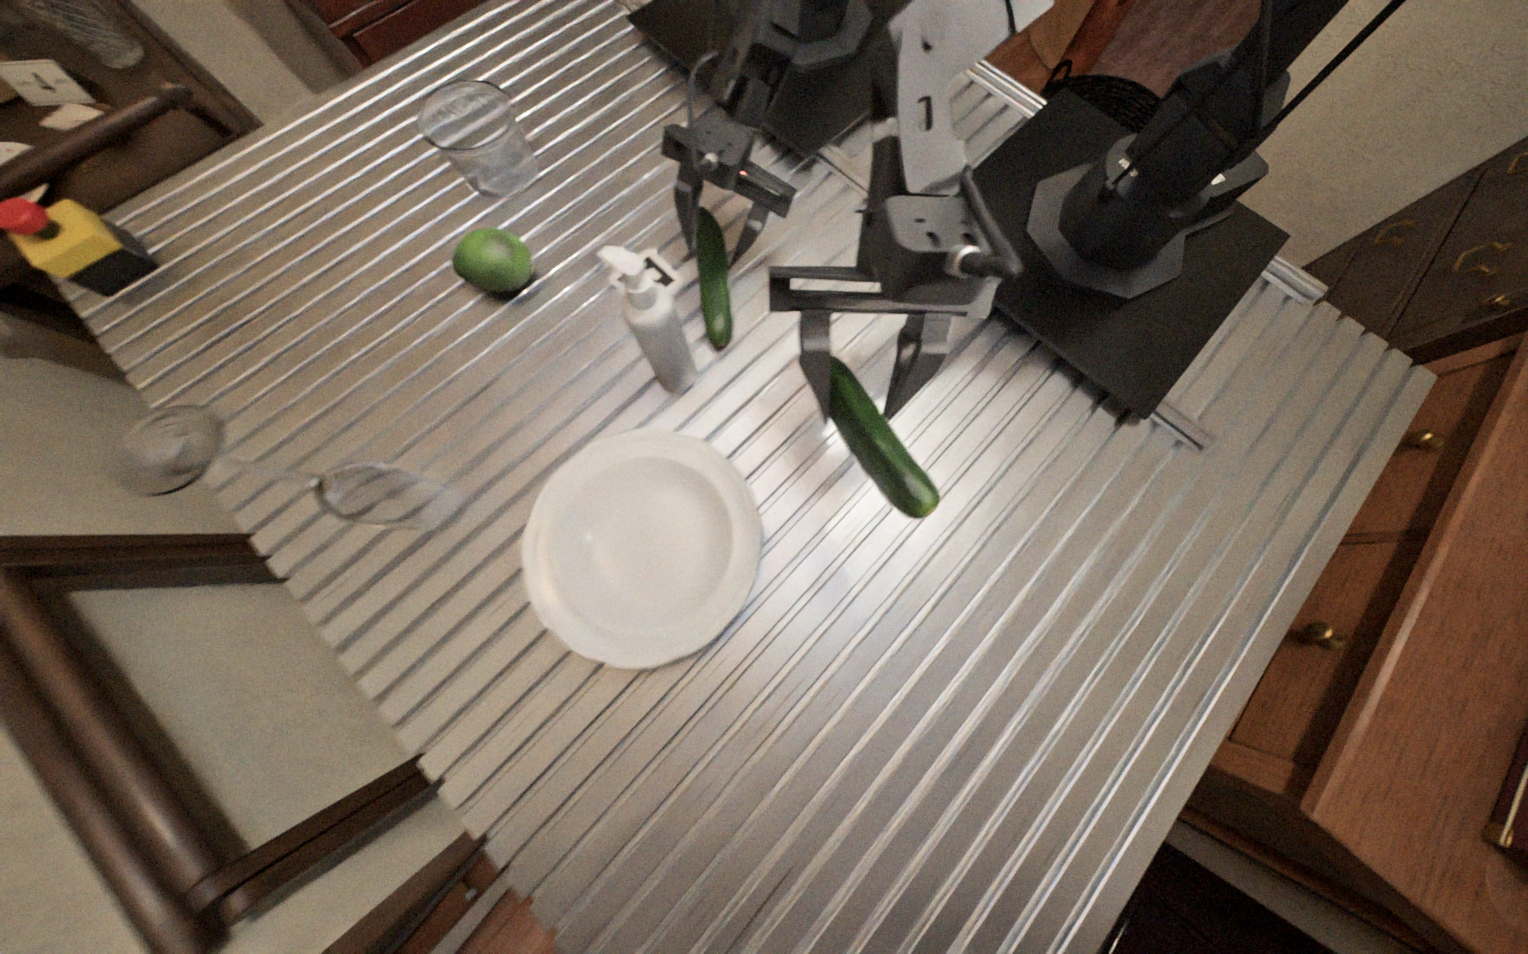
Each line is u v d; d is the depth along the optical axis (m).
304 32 1.020
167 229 0.530
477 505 0.456
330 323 0.512
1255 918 0.696
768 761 0.404
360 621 0.424
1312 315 0.555
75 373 0.726
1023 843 0.400
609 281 0.532
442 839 0.569
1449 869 0.424
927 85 0.201
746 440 0.491
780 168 0.586
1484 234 0.826
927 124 0.256
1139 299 0.518
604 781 0.396
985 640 0.449
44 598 0.420
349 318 0.507
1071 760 0.412
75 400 0.684
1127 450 0.496
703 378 0.502
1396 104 1.024
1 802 0.341
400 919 0.738
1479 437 0.563
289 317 0.506
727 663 0.425
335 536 0.447
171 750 0.440
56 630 0.406
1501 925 0.414
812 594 0.456
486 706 0.408
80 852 0.350
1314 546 0.474
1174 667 0.437
